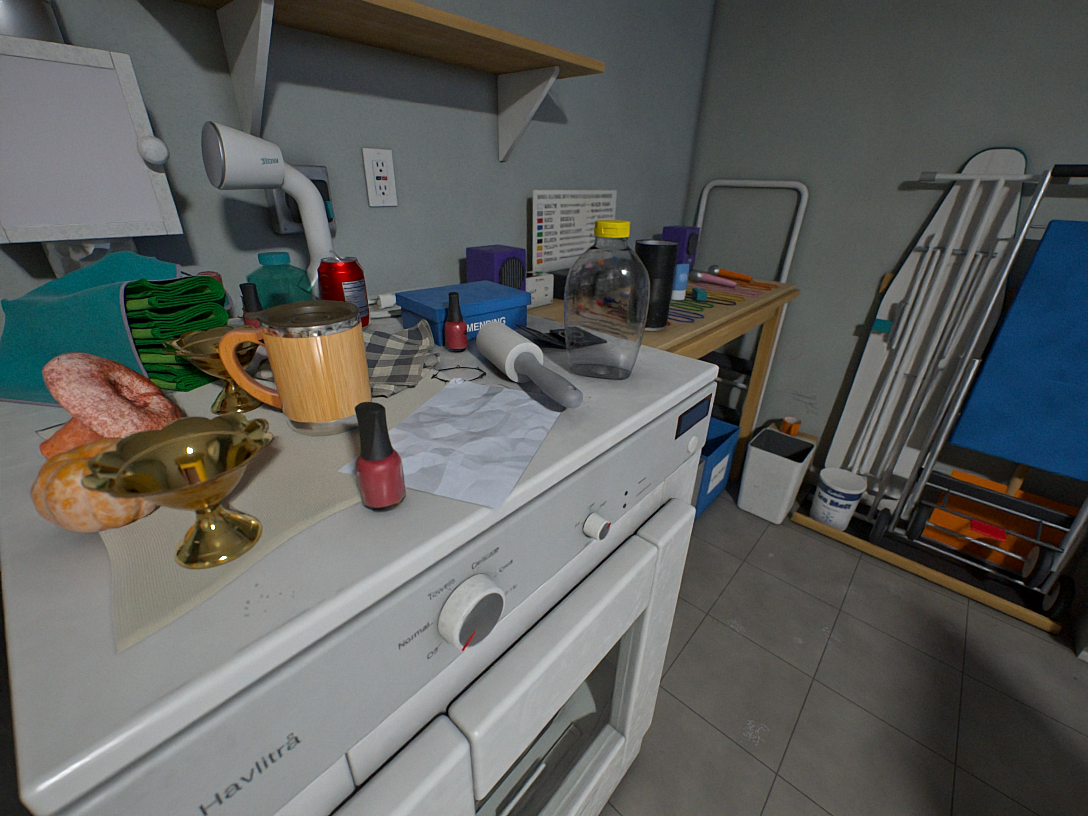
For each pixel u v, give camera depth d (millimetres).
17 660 237
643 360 654
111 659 238
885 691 1232
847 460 1889
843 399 1896
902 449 1752
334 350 412
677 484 674
